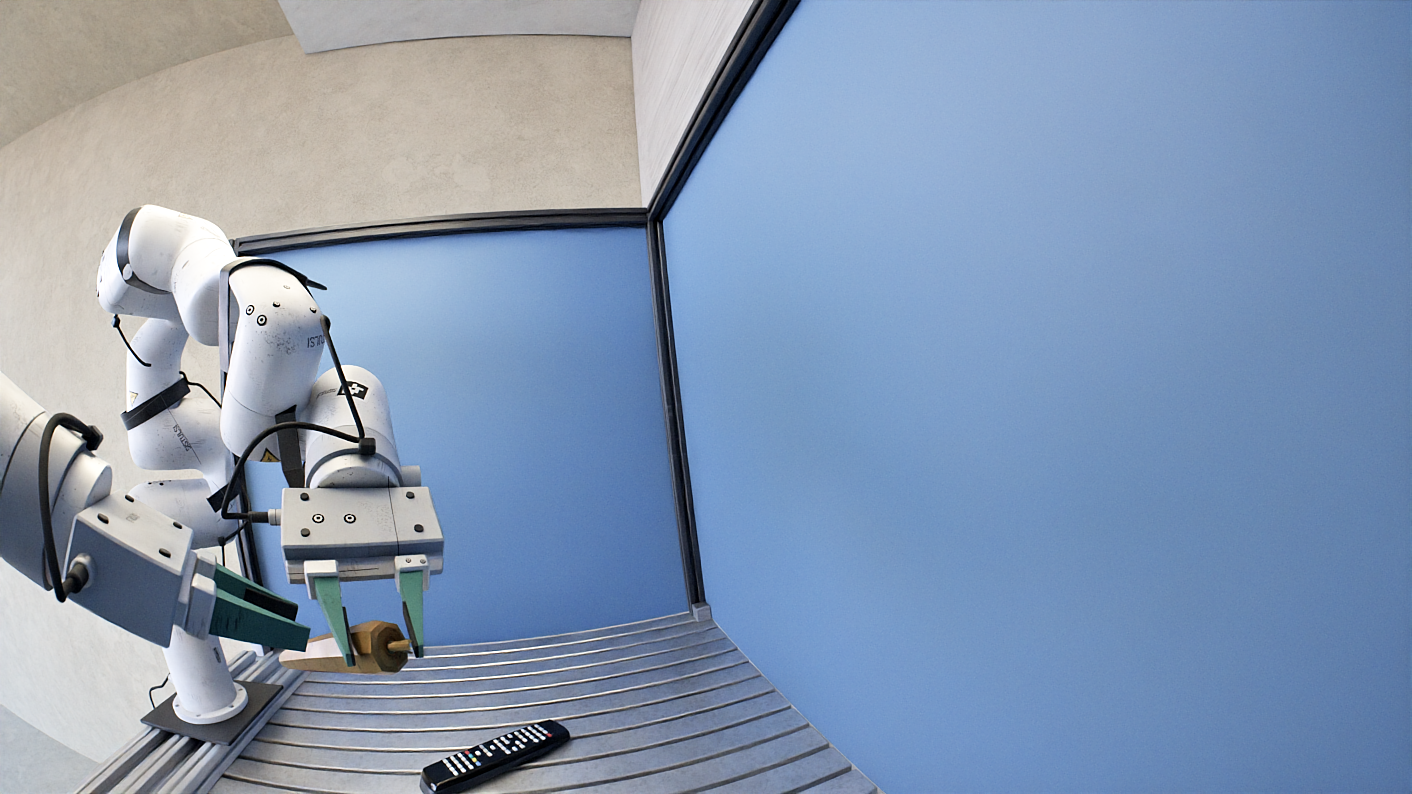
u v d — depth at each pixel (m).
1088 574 0.192
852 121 0.361
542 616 0.794
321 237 0.730
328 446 0.270
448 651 0.702
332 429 0.265
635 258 0.956
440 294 0.824
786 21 0.435
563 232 0.916
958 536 0.284
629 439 0.900
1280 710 0.076
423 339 0.802
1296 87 0.083
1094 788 0.154
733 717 0.517
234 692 0.352
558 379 0.874
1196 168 0.134
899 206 0.323
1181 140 0.138
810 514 0.473
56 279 0.705
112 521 0.091
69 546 0.063
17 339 0.573
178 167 0.976
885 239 0.341
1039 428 0.227
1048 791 0.182
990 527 0.259
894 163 0.322
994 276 0.251
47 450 0.058
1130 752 0.142
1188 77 0.127
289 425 0.244
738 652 0.695
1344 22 0.052
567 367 0.883
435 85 1.331
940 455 0.301
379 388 0.366
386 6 1.126
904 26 0.287
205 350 0.983
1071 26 0.175
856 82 0.348
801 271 0.461
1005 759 0.221
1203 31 0.114
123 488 0.783
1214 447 0.135
